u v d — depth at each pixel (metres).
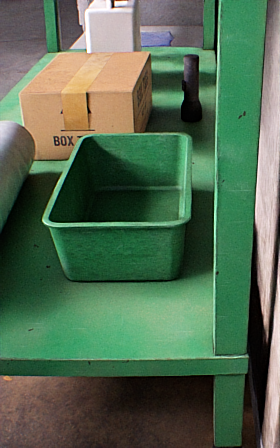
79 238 0.655
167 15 2.439
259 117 0.456
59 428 0.757
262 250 0.697
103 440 0.747
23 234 0.789
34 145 0.918
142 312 0.664
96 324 0.640
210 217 0.861
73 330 0.628
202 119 1.214
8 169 0.783
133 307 0.671
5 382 0.817
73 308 0.660
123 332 0.632
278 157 0.551
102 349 0.606
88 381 0.838
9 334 0.611
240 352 0.613
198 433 0.773
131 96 0.947
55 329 0.626
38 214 0.839
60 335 0.619
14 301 0.661
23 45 2.659
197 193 0.924
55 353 0.594
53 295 0.678
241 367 0.622
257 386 0.772
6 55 2.487
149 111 1.210
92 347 0.607
